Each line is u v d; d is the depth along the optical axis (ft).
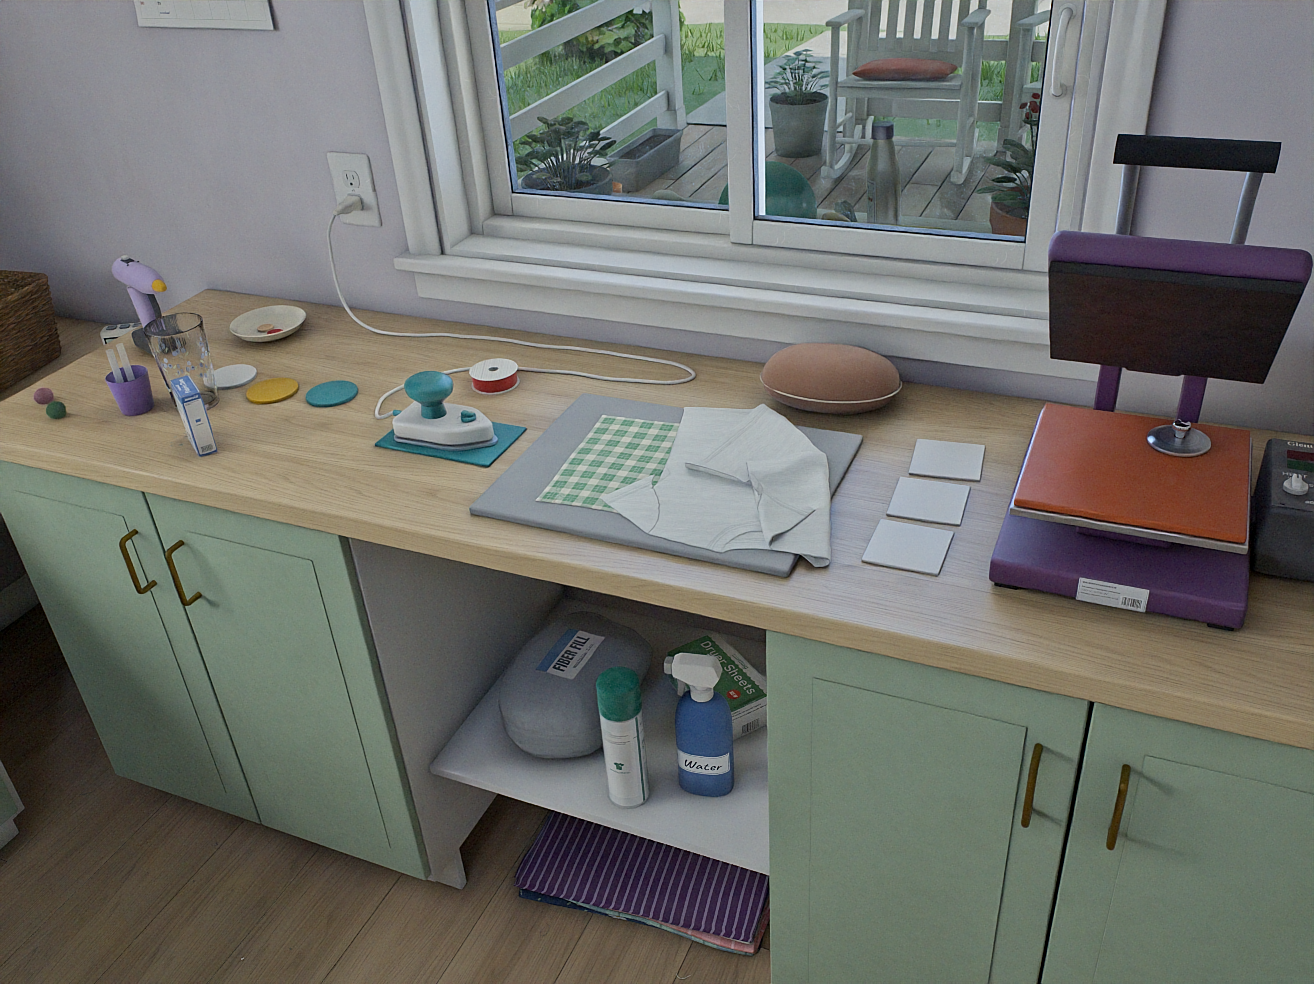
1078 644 4.016
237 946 6.564
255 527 5.358
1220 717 3.767
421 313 6.740
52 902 6.901
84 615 6.374
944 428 5.302
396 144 6.134
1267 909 4.143
